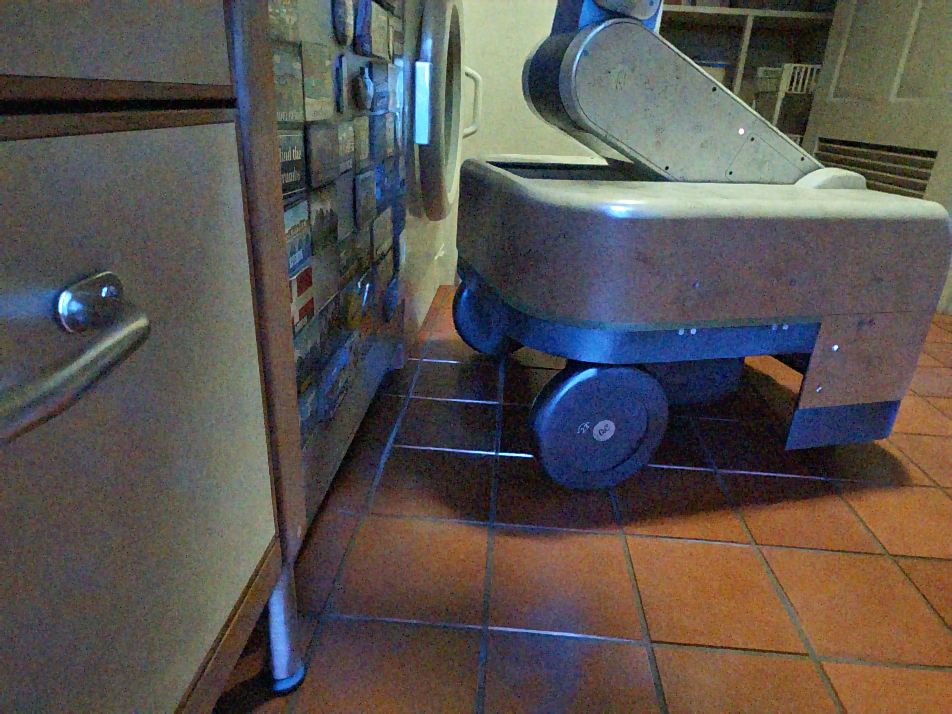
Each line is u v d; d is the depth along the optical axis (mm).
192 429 298
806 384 791
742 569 678
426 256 1241
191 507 302
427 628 580
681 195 686
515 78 1424
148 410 259
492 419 962
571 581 647
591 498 784
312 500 583
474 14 1377
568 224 660
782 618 615
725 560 690
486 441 900
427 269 1271
